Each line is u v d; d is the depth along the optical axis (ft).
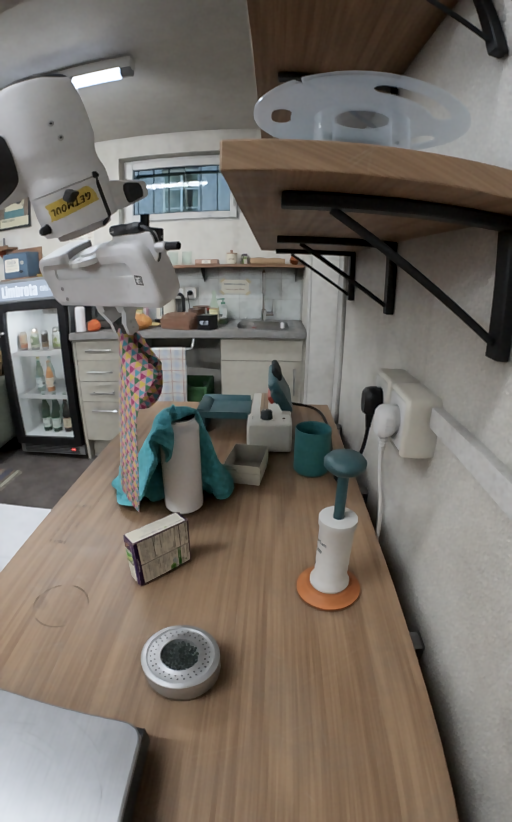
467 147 1.095
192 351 9.554
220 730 0.982
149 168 8.187
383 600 1.500
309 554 1.799
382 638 1.313
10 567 1.599
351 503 2.211
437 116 1.276
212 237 8.539
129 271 1.237
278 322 8.801
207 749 0.917
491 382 1.114
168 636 1.232
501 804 0.588
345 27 1.156
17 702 0.854
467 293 1.252
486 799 0.671
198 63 4.518
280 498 2.269
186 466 1.981
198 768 0.854
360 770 0.834
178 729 0.977
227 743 0.940
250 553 1.809
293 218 1.364
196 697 1.093
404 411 1.546
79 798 0.616
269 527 2.005
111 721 0.860
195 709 1.050
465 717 0.986
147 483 1.942
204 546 1.852
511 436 0.996
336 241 2.006
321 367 7.385
